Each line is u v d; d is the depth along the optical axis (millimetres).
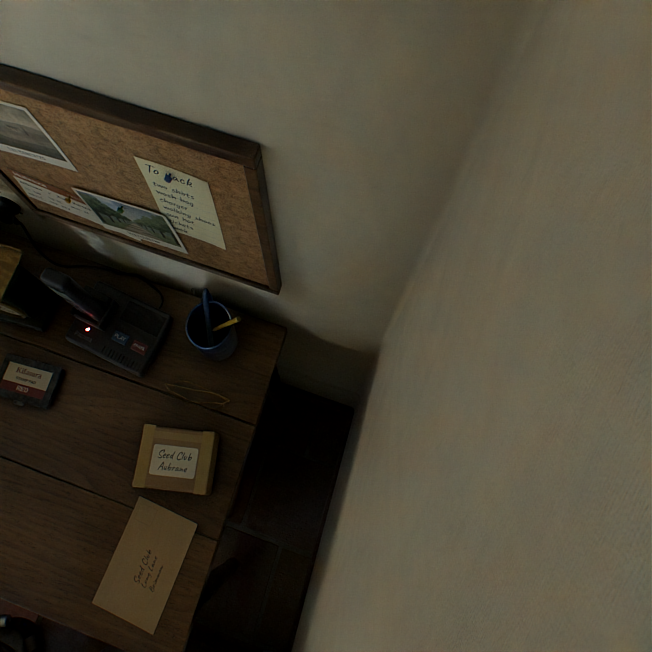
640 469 80
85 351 899
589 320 112
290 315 905
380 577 287
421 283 521
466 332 237
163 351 902
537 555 106
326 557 877
